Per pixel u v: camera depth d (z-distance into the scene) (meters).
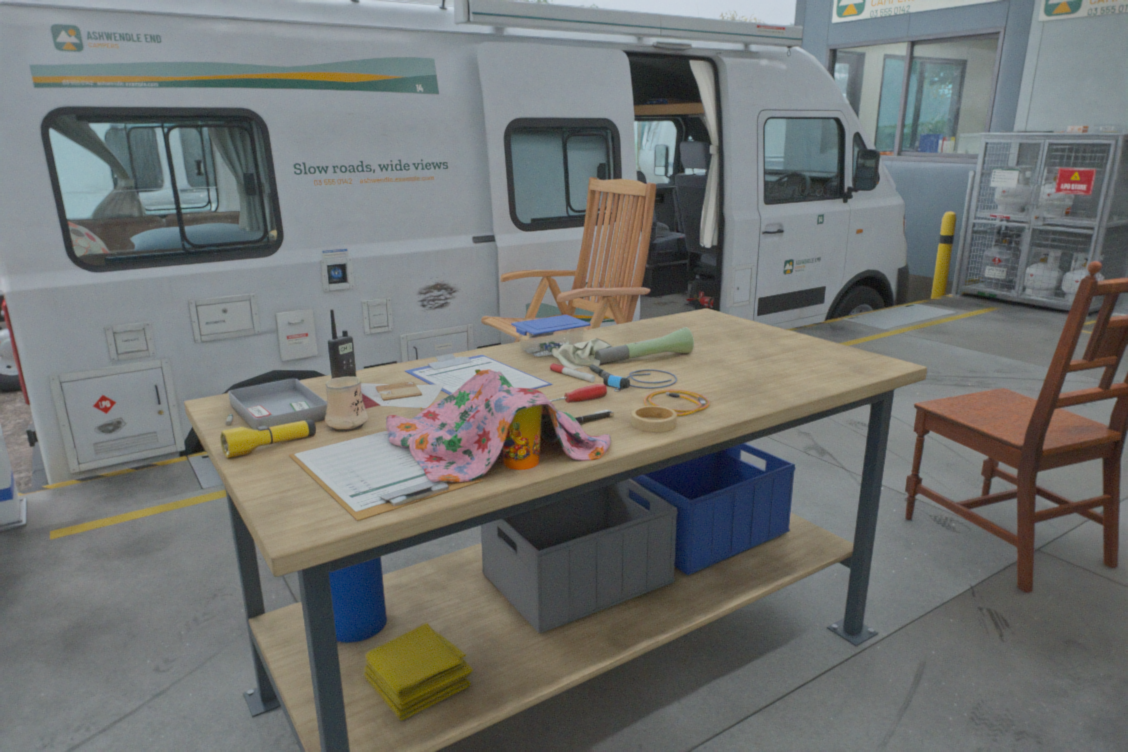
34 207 3.011
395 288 3.867
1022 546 2.361
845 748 1.786
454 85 3.888
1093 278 2.079
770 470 2.222
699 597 1.920
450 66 3.871
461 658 1.611
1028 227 5.891
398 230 3.837
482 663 1.689
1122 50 5.694
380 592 1.780
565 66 4.124
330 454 1.427
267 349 3.593
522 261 4.124
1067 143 5.577
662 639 1.767
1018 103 6.355
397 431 1.477
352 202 3.689
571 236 4.268
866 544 2.082
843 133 5.566
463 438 1.353
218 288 3.407
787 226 5.348
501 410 1.324
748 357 2.020
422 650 1.629
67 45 3.006
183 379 3.423
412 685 1.530
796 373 1.887
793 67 5.211
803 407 1.690
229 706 1.929
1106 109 5.845
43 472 3.515
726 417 1.606
